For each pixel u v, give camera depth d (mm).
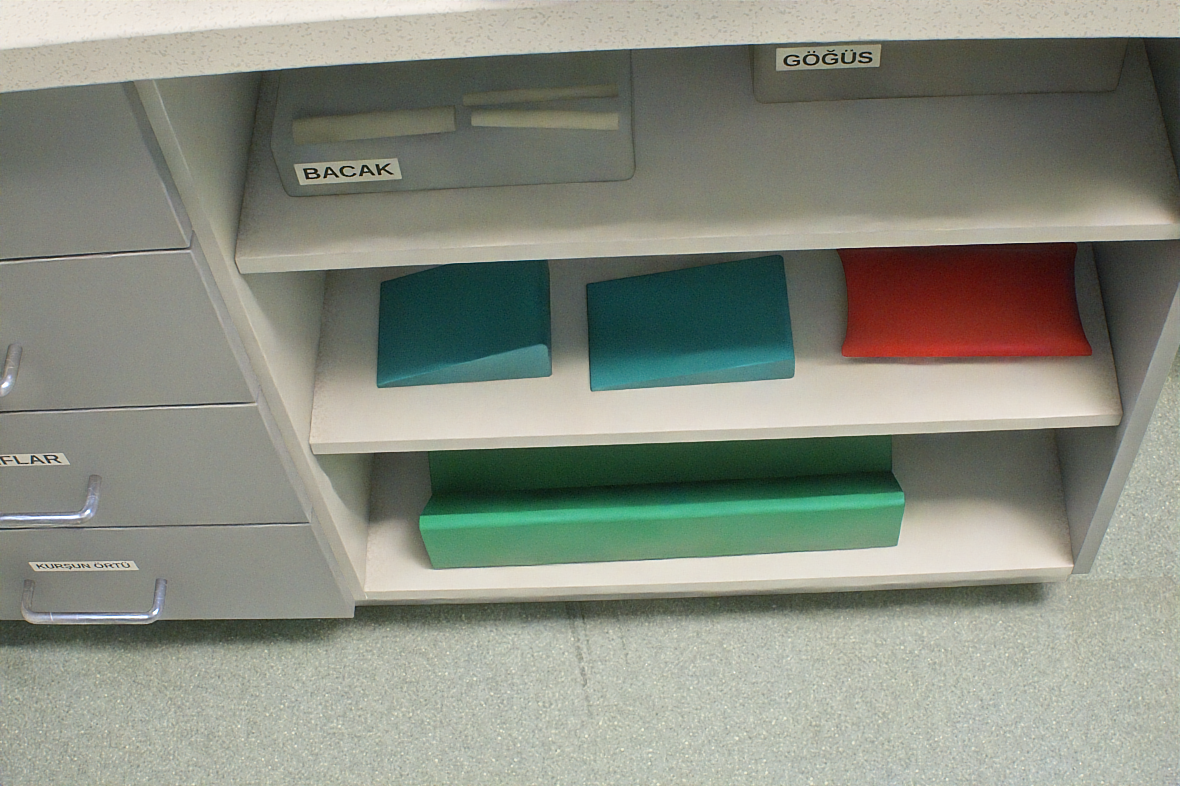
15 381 1173
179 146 1034
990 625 1631
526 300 1364
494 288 1382
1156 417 1734
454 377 1374
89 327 1165
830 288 1404
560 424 1356
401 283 1422
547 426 1356
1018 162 1149
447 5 866
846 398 1350
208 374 1217
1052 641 1617
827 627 1644
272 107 1221
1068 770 1549
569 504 1518
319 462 1404
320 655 1666
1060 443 1576
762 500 1492
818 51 1137
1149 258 1227
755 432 1348
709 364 1351
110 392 1238
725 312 1372
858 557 1550
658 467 1575
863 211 1136
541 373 1374
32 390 1235
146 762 1618
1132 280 1282
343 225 1160
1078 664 1603
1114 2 853
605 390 1367
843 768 1569
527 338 1345
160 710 1646
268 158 1196
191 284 1122
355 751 1612
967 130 1166
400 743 1614
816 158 1161
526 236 1144
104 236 1076
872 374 1359
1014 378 1348
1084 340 1336
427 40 885
